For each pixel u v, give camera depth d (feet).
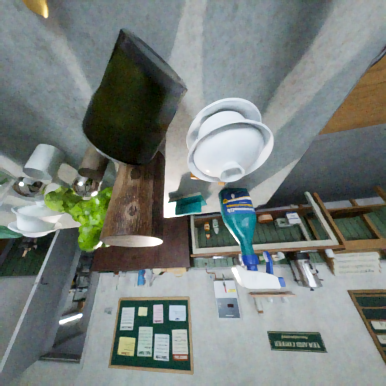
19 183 0.595
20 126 0.641
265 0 0.364
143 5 0.363
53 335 7.817
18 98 0.541
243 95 0.561
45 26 0.388
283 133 0.728
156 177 0.694
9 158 0.809
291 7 0.375
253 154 0.516
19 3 0.354
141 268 6.533
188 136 0.627
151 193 0.630
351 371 4.889
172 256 6.568
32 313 6.323
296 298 6.081
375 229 6.483
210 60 0.464
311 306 5.868
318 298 5.940
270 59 0.467
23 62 0.451
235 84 0.527
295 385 4.990
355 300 5.624
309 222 7.184
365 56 0.470
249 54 0.454
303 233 6.999
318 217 5.902
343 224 7.023
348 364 4.973
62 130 0.666
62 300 8.501
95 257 7.320
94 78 0.495
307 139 0.769
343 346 5.189
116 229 0.513
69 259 8.962
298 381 5.018
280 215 6.893
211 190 1.222
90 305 10.926
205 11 0.376
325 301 5.854
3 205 1.324
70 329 15.233
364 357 4.974
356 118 3.302
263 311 6.098
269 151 0.542
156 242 0.646
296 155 0.876
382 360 4.867
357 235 6.692
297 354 5.322
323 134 3.665
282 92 0.557
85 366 6.442
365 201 7.270
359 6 0.378
